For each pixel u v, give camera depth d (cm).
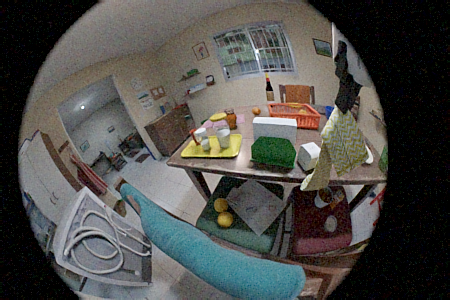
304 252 17.0
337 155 8.4
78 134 207.5
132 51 109.0
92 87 120.3
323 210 23.8
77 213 26.5
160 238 8.0
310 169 19.9
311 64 59.3
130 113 156.7
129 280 28.2
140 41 91.6
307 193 35.6
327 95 70.8
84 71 53.8
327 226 16.2
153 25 64.0
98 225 38.5
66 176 52.5
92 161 273.0
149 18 44.0
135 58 127.4
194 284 42.8
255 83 141.3
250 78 139.4
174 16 58.2
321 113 34.9
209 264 5.2
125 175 231.1
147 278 43.7
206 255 6.0
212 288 37.7
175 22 75.3
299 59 68.2
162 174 176.8
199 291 36.7
